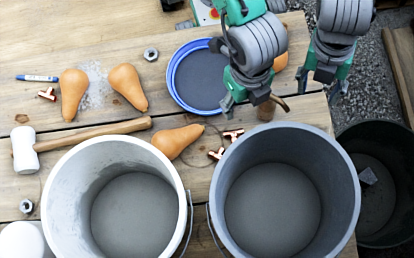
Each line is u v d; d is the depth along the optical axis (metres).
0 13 2.270
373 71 1.779
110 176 1.024
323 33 0.663
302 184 0.950
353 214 0.696
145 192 1.021
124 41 1.167
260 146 0.862
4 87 1.197
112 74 1.075
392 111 1.706
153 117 1.097
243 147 0.813
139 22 2.082
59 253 0.781
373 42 1.814
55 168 0.837
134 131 1.081
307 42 1.062
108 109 1.114
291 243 0.913
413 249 1.509
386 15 1.846
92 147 0.852
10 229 0.908
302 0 1.958
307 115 1.004
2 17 2.258
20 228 0.904
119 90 1.079
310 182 0.948
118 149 0.883
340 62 0.683
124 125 1.053
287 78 1.044
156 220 0.994
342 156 0.733
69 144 1.074
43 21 2.196
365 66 1.794
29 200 1.064
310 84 1.027
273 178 0.969
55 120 1.134
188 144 1.017
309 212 0.927
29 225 0.905
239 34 0.676
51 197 0.838
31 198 1.078
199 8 1.592
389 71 1.763
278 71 1.022
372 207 1.598
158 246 0.973
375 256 1.539
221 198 0.875
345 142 1.563
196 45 1.107
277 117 1.019
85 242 0.942
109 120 1.104
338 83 0.750
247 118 1.034
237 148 0.791
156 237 0.981
